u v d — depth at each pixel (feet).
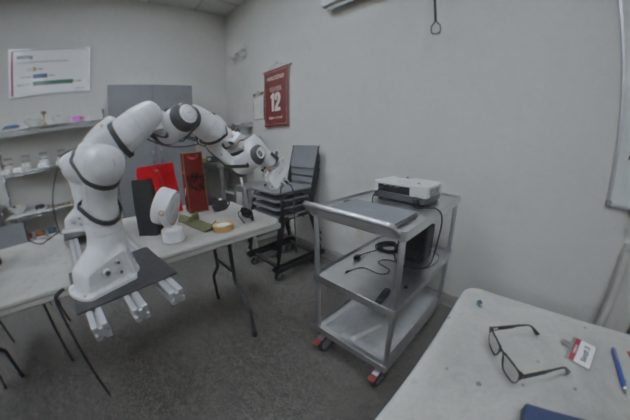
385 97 5.448
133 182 3.193
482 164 4.370
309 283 6.575
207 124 2.804
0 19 3.319
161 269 2.180
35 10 4.115
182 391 3.218
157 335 4.331
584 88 2.816
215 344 4.319
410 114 5.148
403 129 5.350
